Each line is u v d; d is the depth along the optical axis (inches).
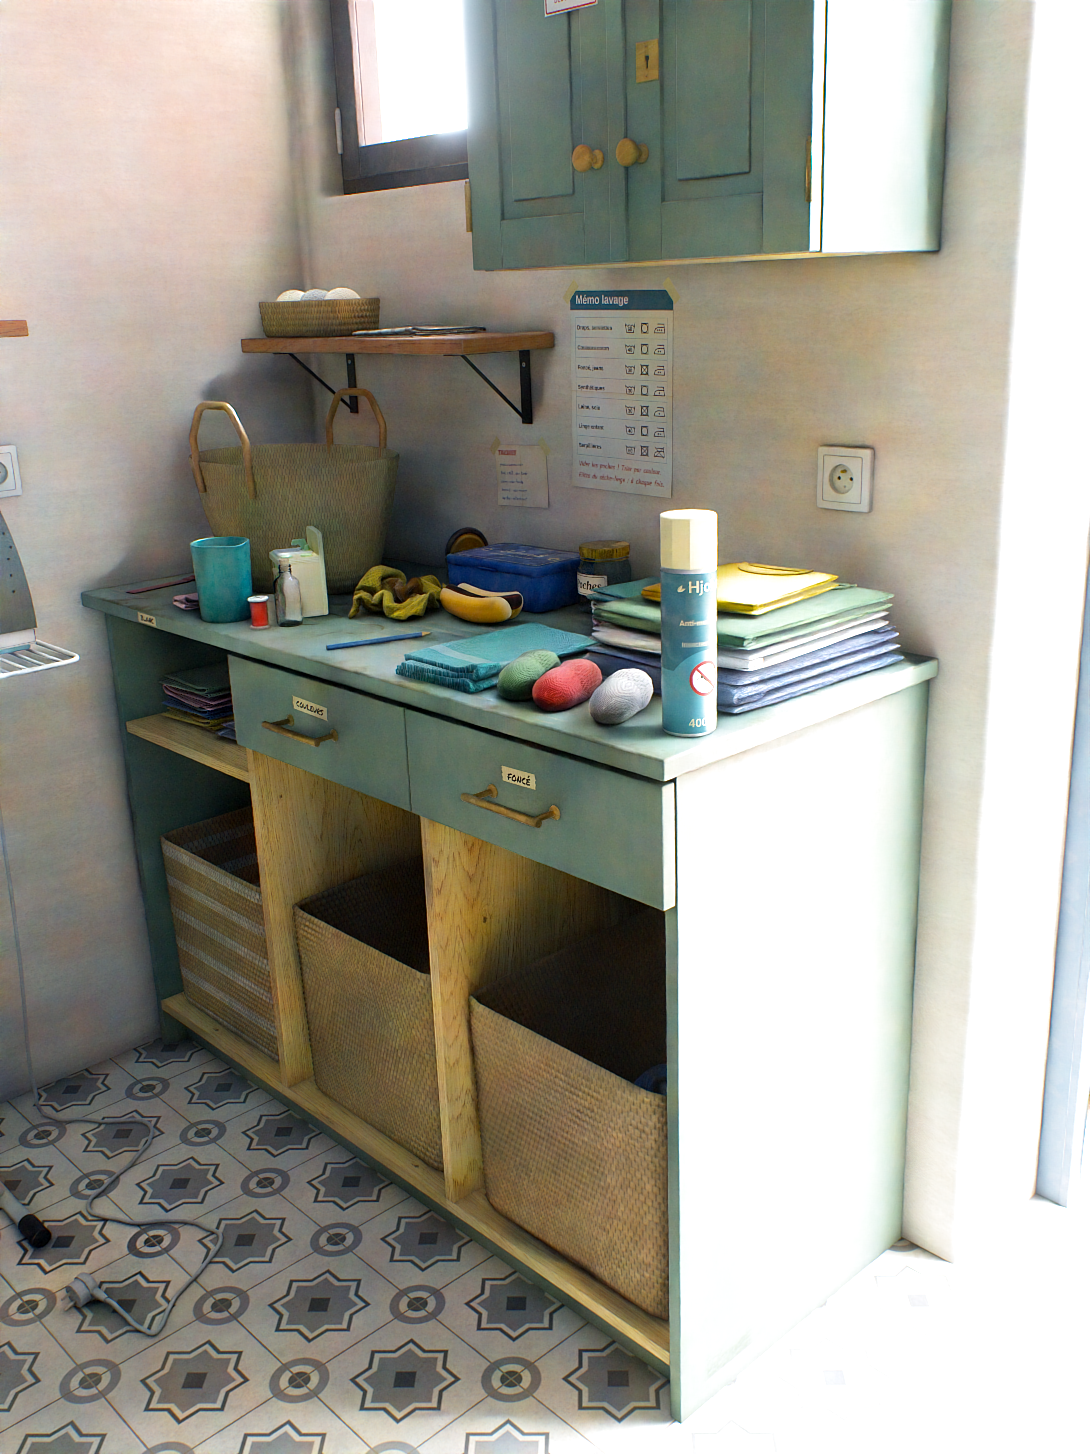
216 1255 81.24
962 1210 77.27
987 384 64.33
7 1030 96.91
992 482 65.30
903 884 72.52
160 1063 102.09
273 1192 86.79
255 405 100.73
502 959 77.71
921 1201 78.82
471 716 64.86
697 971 61.36
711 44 59.15
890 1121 76.71
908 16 59.30
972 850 70.85
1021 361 63.44
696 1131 63.77
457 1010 76.03
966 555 67.19
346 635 78.95
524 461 88.91
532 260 69.89
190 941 99.31
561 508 87.44
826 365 70.55
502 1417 68.73
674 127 61.81
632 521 83.15
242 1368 72.55
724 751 58.78
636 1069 86.31
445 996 75.17
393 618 81.73
